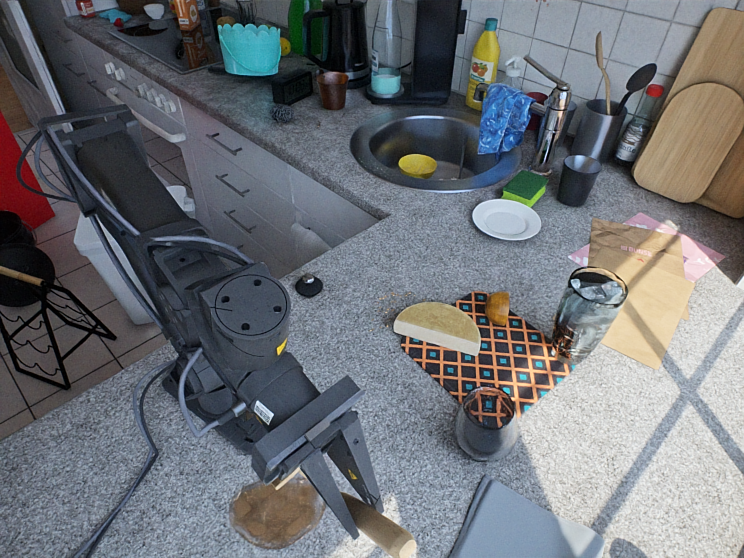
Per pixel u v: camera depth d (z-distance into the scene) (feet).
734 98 3.188
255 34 5.286
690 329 2.692
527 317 2.744
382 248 3.169
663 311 2.775
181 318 1.426
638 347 2.590
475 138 4.510
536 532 1.901
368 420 2.265
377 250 3.154
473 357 2.521
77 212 8.188
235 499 1.995
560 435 2.220
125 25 6.445
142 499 1.993
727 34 3.152
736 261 3.112
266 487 2.032
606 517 1.961
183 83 5.077
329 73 4.648
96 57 6.630
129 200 1.601
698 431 2.242
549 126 3.564
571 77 4.087
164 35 6.121
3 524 1.918
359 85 5.012
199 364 1.920
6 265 6.329
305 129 4.361
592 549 1.828
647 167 3.645
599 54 3.484
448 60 4.488
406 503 1.993
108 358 6.003
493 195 3.628
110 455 2.128
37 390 5.660
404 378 2.437
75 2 6.531
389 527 1.258
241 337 1.181
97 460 2.111
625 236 3.275
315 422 1.322
